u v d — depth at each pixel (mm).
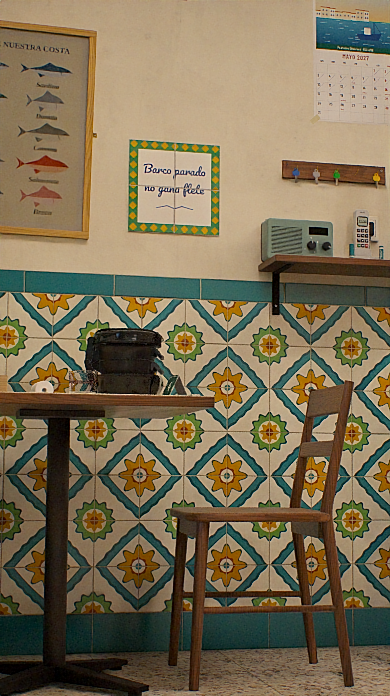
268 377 3641
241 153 3696
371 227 3719
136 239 3591
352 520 3658
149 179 3613
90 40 3604
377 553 3664
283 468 3622
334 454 3001
